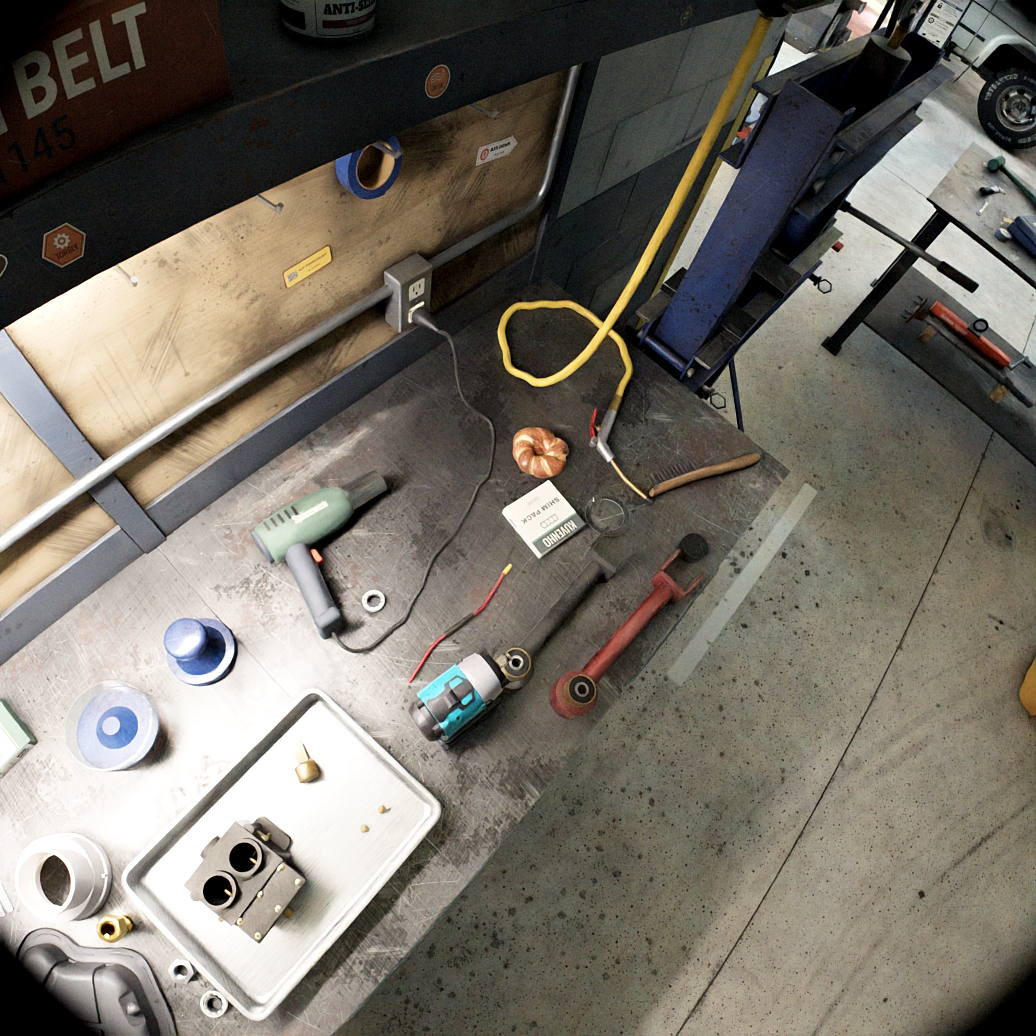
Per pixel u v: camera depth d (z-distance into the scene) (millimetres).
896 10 974
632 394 1289
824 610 2184
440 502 1084
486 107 853
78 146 312
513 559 1061
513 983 1479
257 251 720
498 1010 1442
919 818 1887
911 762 1975
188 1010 674
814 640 2119
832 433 2601
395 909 788
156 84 325
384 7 463
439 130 815
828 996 1583
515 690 928
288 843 787
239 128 339
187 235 624
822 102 853
